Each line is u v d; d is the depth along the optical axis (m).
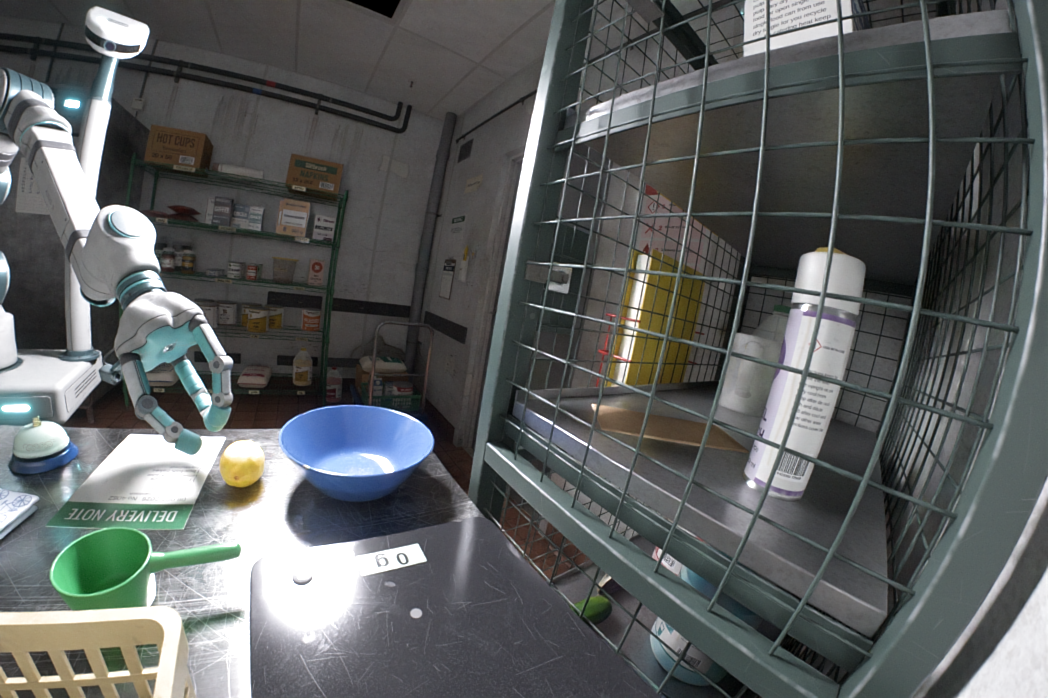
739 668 0.167
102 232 0.254
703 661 0.389
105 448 0.288
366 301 2.952
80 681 0.075
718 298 1.001
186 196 1.897
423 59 1.963
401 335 3.247
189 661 0.139
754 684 0.156
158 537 0.219
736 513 0.239
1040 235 0.071
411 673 0.169
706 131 0.313
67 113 0.889
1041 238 0.071
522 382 0.467
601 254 1.414
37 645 0.064
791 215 0.184
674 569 0.628
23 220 0.873
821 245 0.535
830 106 0.204
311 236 2.555
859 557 0.179
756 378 0.700
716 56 0.956
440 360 2.729
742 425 0.504
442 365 2.692
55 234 1.003
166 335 0.290
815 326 0.170
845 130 0.223
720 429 0.456
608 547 0.274
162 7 1.141
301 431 0.405
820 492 0.285
